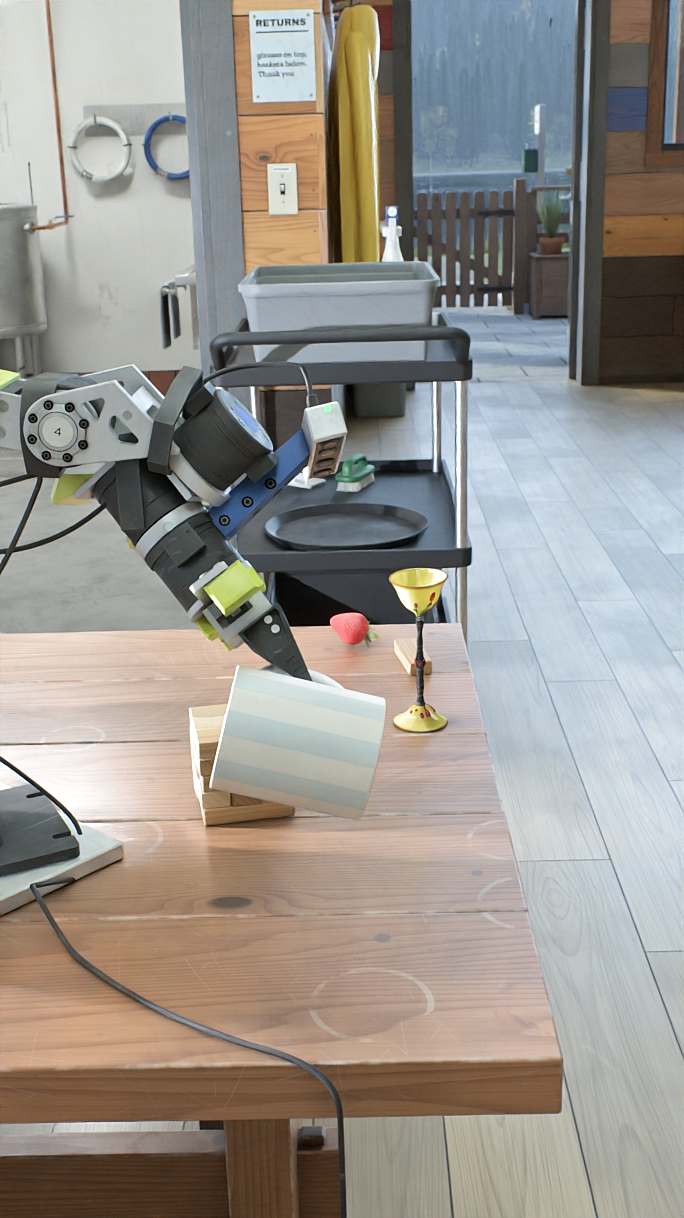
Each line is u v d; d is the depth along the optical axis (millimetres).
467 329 10357
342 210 3579
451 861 1033
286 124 3230
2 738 1280
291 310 2587
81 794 1161
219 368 2524
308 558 2649
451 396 7484
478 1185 1740
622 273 7515
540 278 10730
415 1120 1861
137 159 7342
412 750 1228
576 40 7428
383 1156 1796
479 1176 1755
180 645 1514
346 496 3200
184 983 888
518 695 3315
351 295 2572
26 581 4348
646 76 7192
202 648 1502
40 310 7061
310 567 2655
